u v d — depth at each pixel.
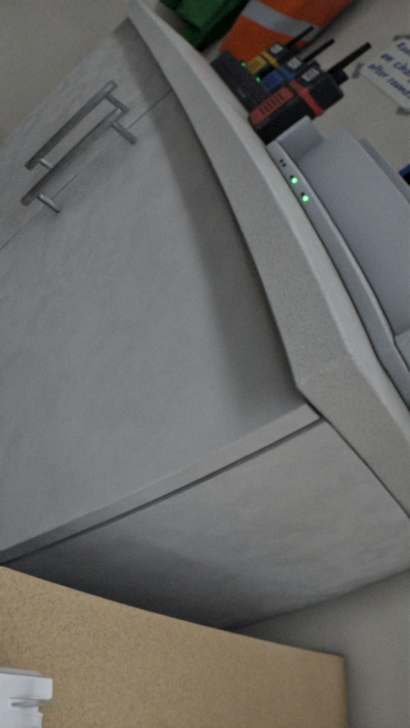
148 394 0.354
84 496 0.365
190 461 0.298
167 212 0.423
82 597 0.266
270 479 0.300
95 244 0.505
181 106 0.476
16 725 0.171
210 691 0.293
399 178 0.342
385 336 0.272
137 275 0.423
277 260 0.271
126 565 0.421
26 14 1.344
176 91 0.455
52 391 0.458
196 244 0.373
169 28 0.701
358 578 0.440
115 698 0.248
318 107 0.427
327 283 0.253
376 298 0.316
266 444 0.275
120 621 0.274
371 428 0.250
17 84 1.557
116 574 0.439
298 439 0.265
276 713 0.327
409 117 0.584
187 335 0.344
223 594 0.474
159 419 0.335
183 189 0.416
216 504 0.329
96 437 0.382
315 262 0.257
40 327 0.527
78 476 0.380
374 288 0.319
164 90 0.524
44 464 0.422
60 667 0.238
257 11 0.803
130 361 0.385
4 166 0.925
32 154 0.817
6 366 0.553
